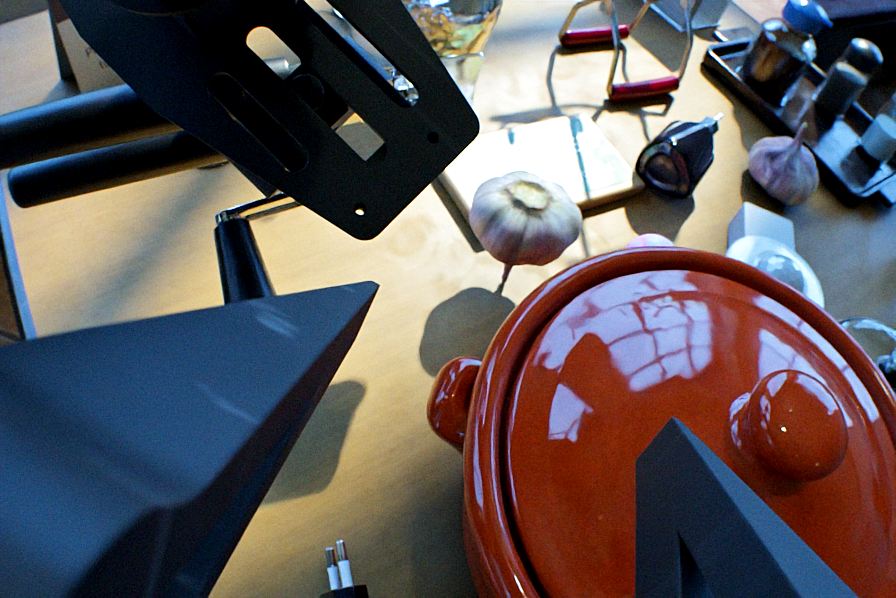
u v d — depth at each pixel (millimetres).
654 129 486
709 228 437
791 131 499
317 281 360
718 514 77
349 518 294
